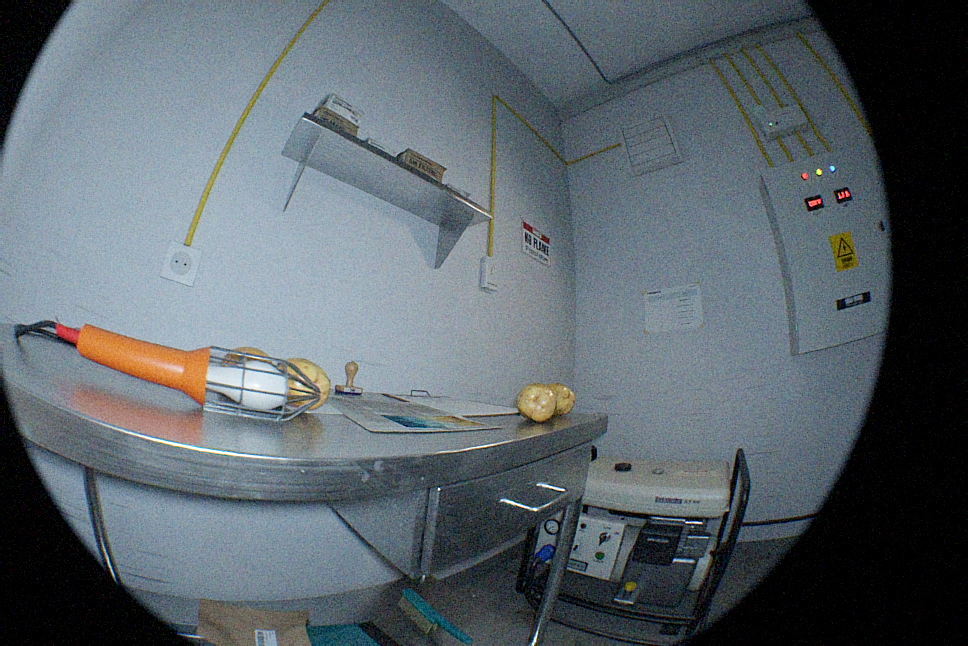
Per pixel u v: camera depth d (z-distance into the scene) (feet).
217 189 1.997
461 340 3.400
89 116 1.188
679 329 3.863
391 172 2.574
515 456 1.129
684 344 3.730
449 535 0.860
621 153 5.441
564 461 1.416
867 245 1.213
